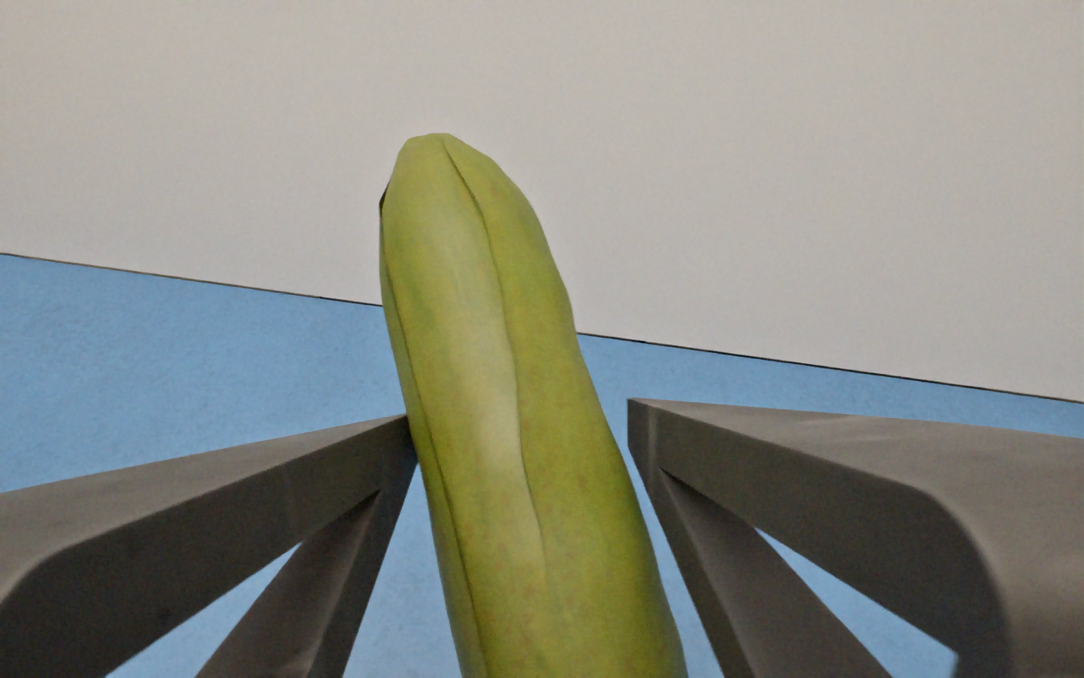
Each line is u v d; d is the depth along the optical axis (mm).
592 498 89
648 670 82
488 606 84
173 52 291
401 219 101
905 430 55
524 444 87
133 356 356
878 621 266
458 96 285
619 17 250
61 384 339
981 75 245
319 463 70
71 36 293
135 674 239
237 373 350
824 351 366
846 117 265
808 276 329
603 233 329
